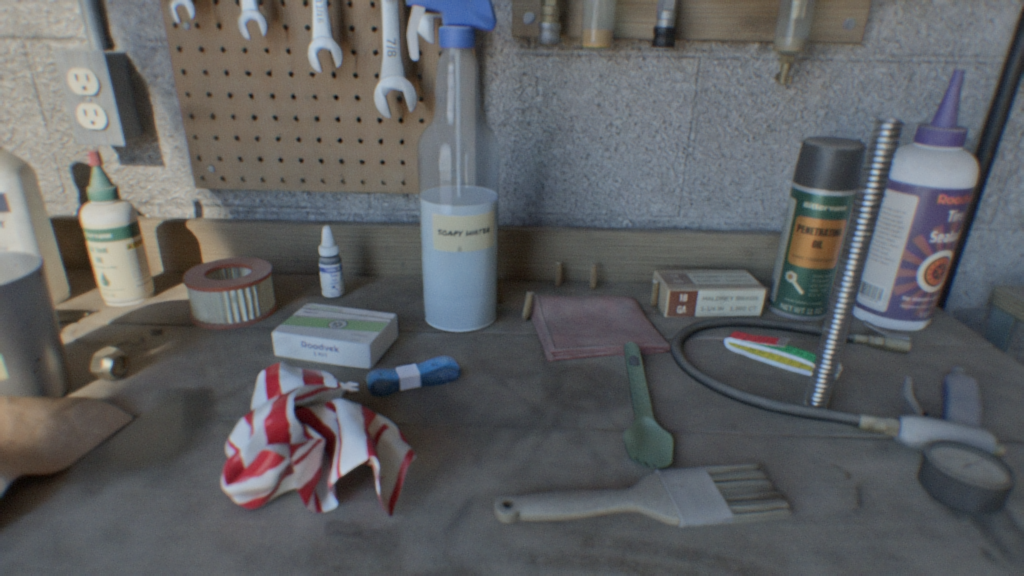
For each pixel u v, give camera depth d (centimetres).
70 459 46.0
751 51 72.1
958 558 39.3
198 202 81.1
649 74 73.3
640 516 42.2
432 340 64.8
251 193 80.4
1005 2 69.4
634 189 78.9
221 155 76.0
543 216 80.9
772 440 50.1
